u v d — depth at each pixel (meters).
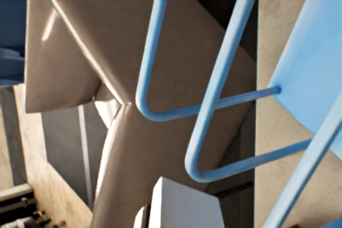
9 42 1.810
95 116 3.061
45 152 4.363
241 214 1.880
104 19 1.145
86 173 3.454
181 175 1.328
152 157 1.155
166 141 1.131
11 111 5.268
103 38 1.089
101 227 1.311
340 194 0.337
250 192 1.799
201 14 1.301
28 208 5.128
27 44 1.521
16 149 5.458
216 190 2.001
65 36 1.432
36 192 5.016
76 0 1.180
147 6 1.240
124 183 1.182
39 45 1.483
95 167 3.261
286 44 0.352
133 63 1.045
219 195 1.676
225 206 1.967
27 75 1.610
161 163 1.204
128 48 1.081
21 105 4.799
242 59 1.182
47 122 4.083
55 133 3.940
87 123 3.220
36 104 1.700
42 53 1.500
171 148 1.171
